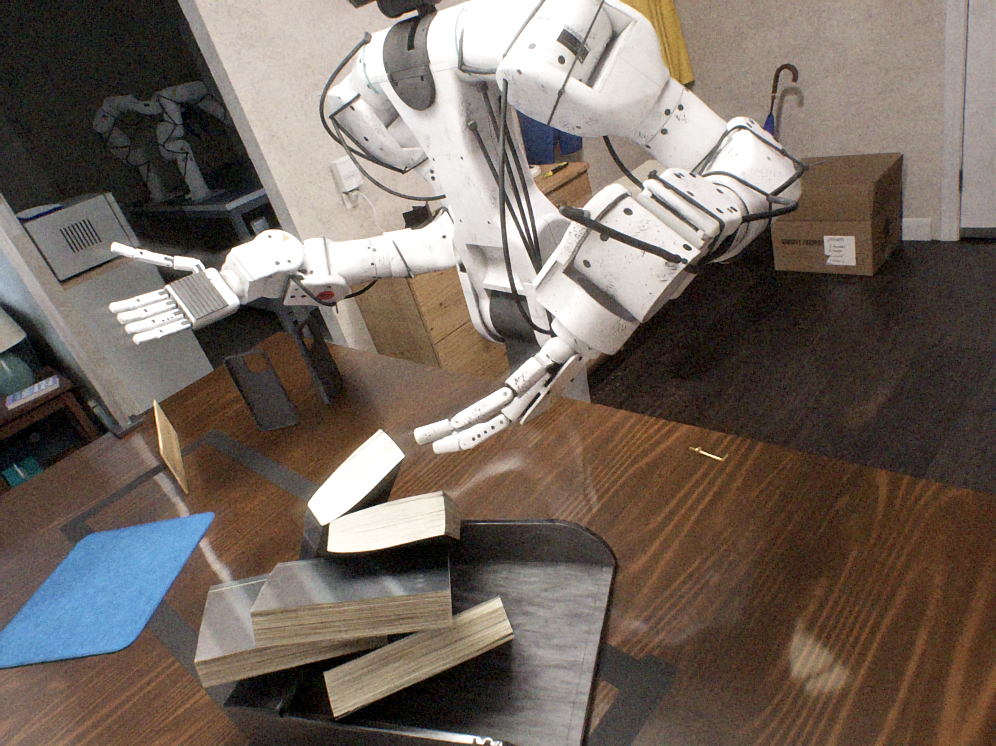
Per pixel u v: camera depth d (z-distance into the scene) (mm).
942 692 564
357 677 623
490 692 674
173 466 1184
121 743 763
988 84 2508
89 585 1038
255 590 711
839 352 2402
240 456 1258
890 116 2773
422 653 629
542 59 791
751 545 747
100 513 1225
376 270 1202
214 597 706
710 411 2322
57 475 1414
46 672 901
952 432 1927
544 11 810
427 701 685
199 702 781
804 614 659
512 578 795
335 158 2209
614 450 958
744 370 2472
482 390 1212
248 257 1092
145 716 786
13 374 2842
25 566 1143
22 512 1316
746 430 2184
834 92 2867
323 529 659
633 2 2927
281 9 2017
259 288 1120
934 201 2826
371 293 2227
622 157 3228
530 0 837
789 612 665
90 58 4834
